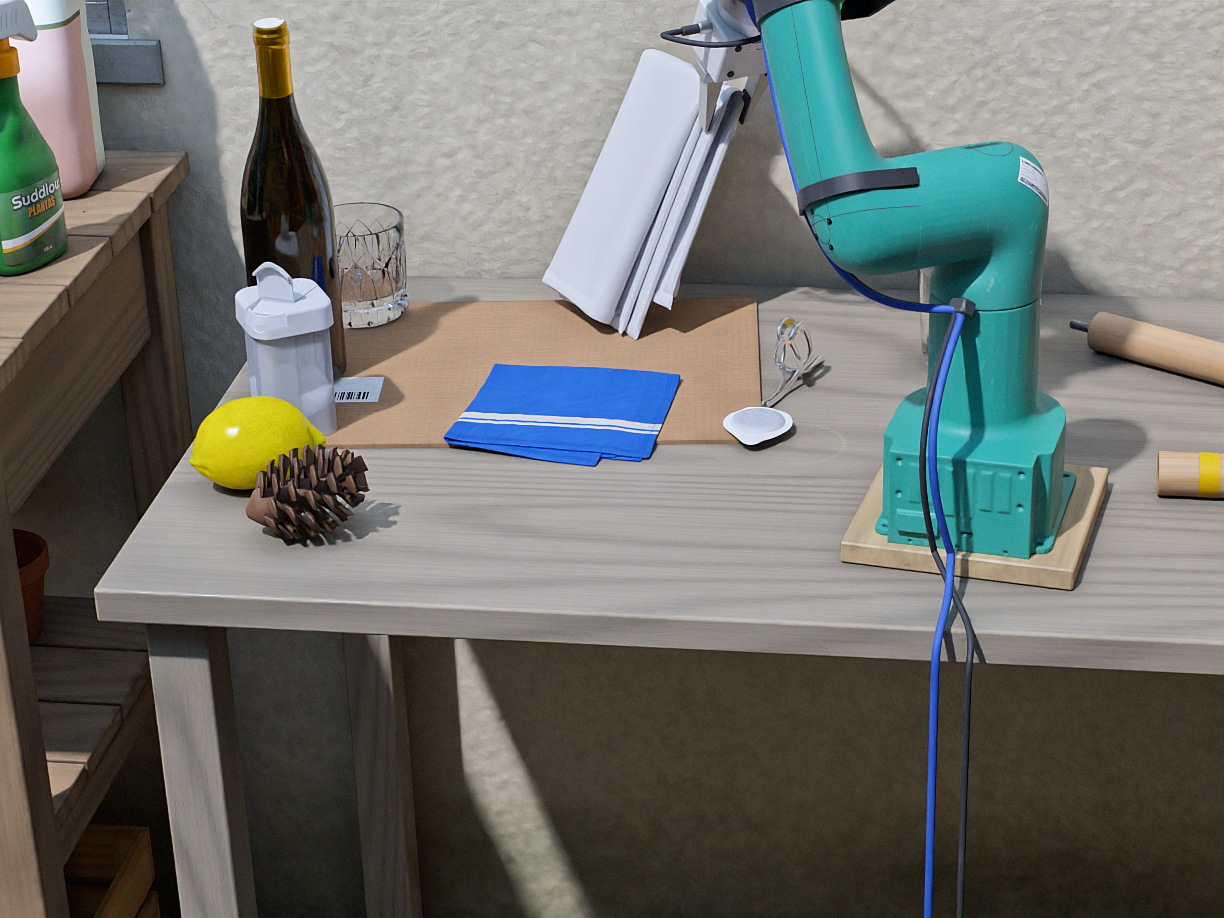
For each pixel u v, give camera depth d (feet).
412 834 8.774
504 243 7.956
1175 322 7.517
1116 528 6.391
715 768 8.684
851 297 7.755
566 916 9.046
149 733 8.959
